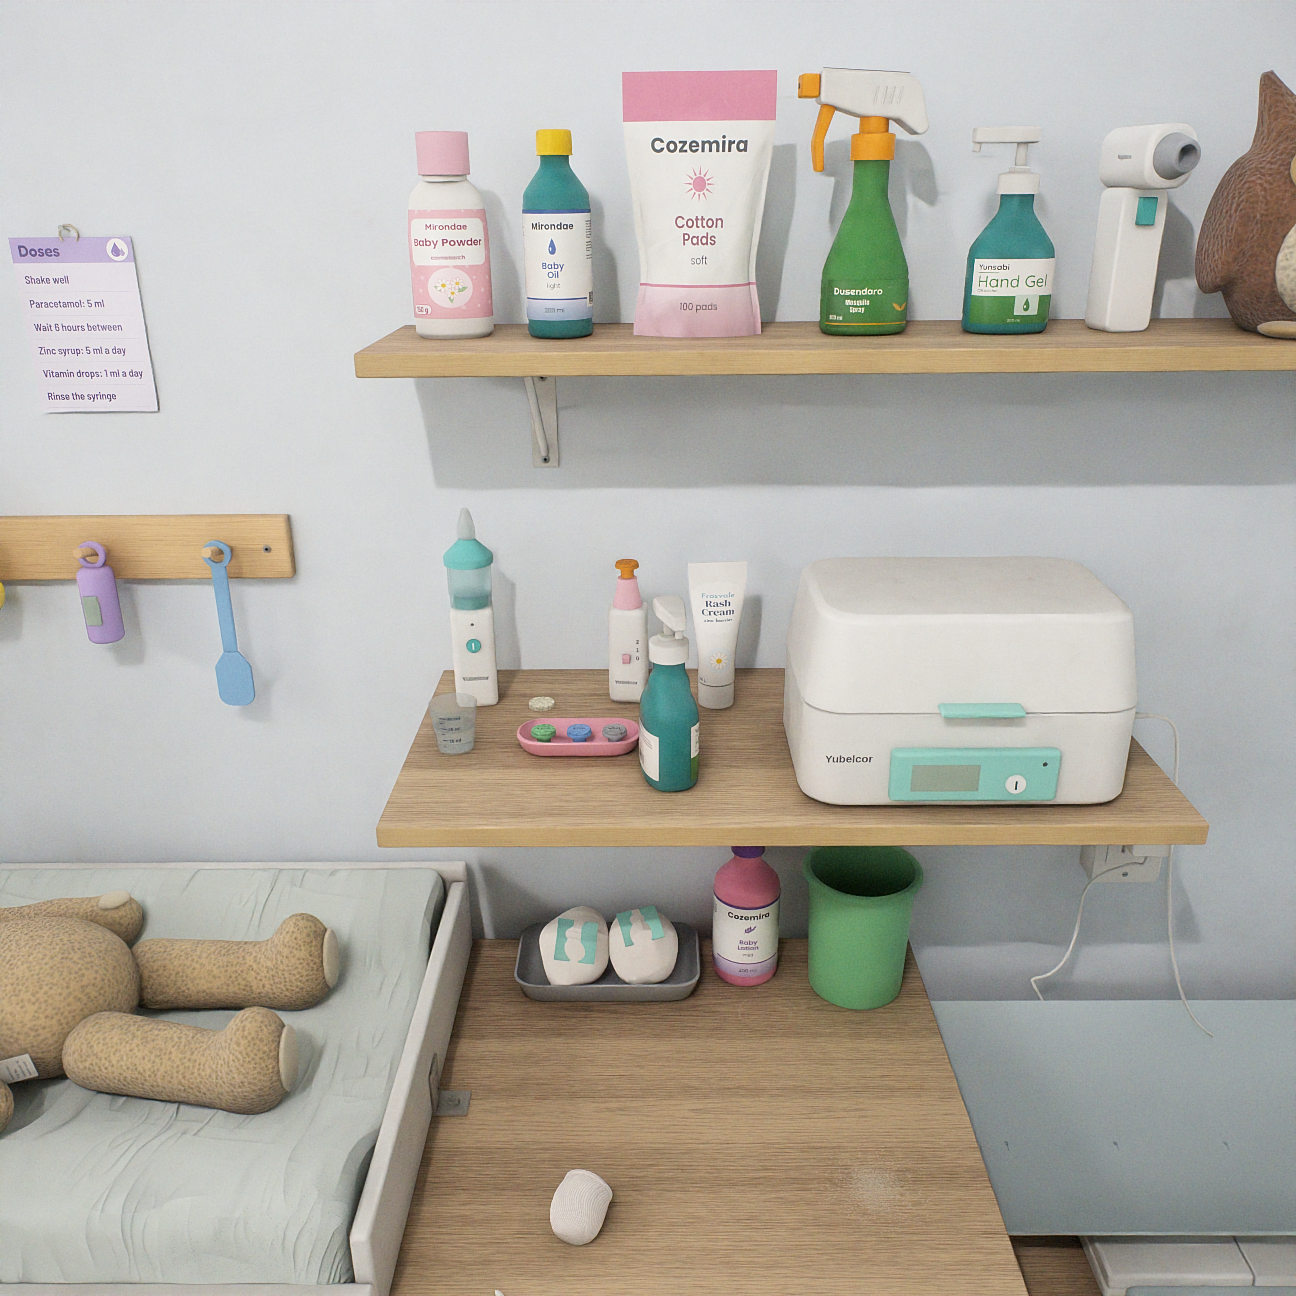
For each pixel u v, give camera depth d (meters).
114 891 1.082
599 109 0.939
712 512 1.066
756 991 1.146
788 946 1.213
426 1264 0.860
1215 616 1.101
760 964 1.141
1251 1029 1.161
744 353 0.831
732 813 0.865
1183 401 1.024
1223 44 0.917
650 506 1.065
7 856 1.214
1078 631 0.817
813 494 1.059
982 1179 0.928
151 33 0.920
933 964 1.257
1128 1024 1.165
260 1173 0.807
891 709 0.832
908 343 0.857
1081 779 0.852
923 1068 1.045
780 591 1.095
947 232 0.972
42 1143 0.850
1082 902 1.154
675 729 0.870
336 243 0.980
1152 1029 1.162
